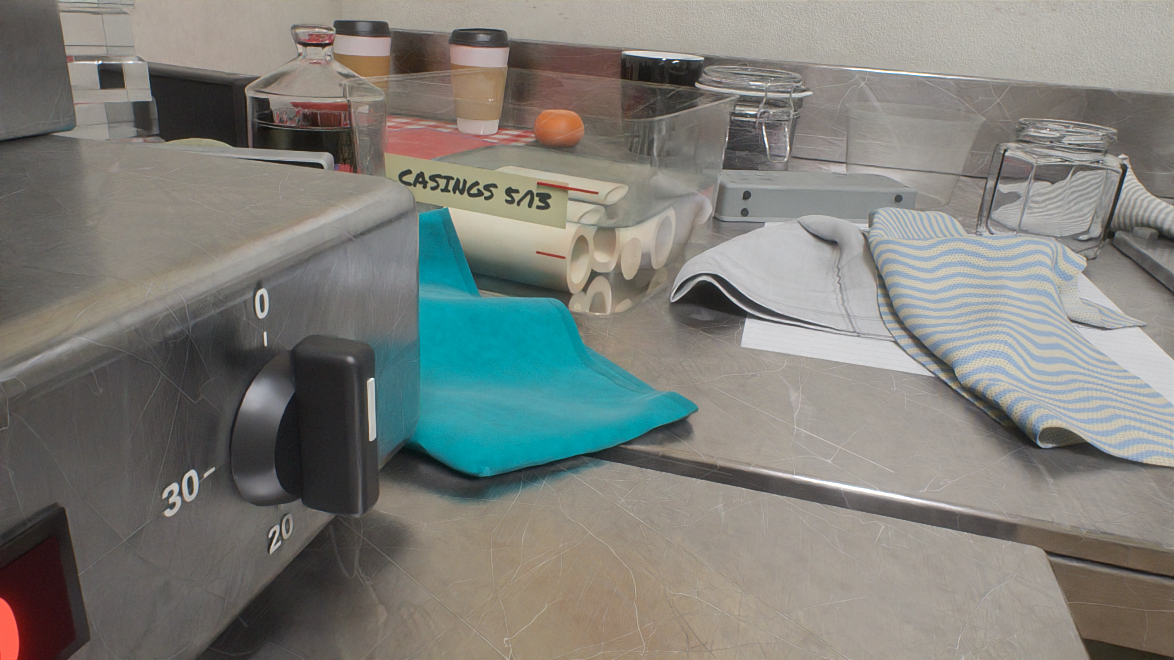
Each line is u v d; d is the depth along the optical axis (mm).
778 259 508
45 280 138
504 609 215
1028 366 369
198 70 619
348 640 201
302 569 224
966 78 834
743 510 265
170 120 629
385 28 904
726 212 614
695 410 314
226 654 195
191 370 150
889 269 440
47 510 124
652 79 808
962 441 318
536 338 352
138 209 182
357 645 200
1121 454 309
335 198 204
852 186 629
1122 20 804
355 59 896
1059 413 332
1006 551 253
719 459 294
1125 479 299
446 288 423
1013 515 273
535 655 201
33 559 120
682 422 317
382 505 254
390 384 231
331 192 208
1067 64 829
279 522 187
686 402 315
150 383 141
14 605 119
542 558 236
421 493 262
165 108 627
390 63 990
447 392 309
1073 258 450
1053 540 270
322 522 207
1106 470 304
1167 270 531
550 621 212
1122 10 801
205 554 163
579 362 354
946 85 840
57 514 124
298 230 183
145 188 199
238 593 176
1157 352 420
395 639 203
